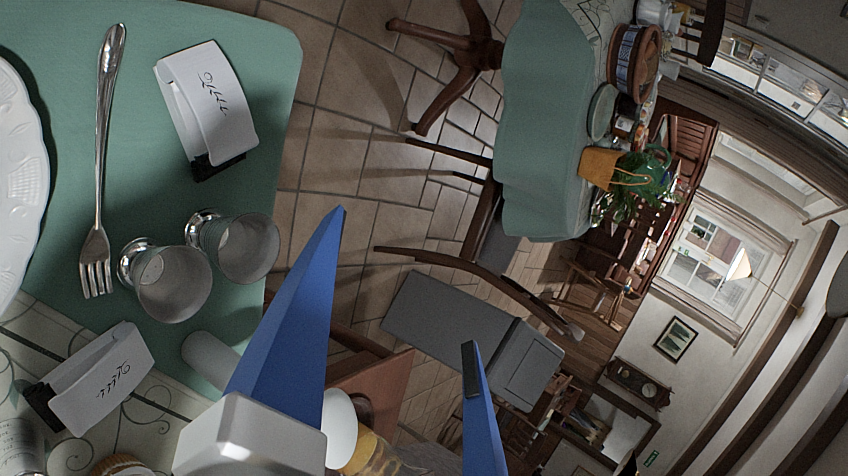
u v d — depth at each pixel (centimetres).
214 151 19.4
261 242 26.9
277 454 6.5
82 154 14.9
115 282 23.1
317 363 8.3
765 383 281.3
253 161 25.3
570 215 92.4
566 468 587.5
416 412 294.5
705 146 236.1
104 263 21.3
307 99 79.9
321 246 9.6
